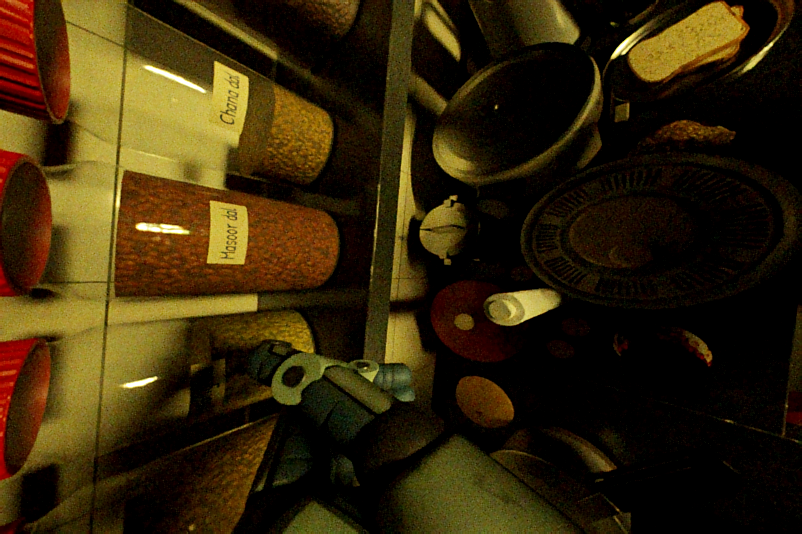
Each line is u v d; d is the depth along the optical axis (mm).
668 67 366
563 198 366
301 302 248
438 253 470
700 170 273
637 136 406
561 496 337
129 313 251
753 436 317
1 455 114
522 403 504
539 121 342
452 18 609
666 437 368
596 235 323
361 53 198
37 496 219
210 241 139
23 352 133
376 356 186
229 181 304
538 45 352
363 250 184
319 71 246
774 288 312
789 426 325
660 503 284
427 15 543
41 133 208
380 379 90
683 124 355
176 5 261
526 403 499
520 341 422
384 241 184
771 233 241
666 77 367
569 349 449
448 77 614
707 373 250
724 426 333
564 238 451
